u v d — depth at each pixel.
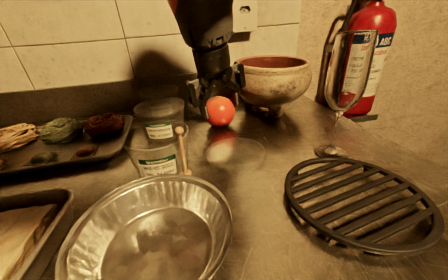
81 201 0.357
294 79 0.509
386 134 1.033
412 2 0.766
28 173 0.442
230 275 0.236
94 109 0.715
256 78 0.518
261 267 0.241
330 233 0.252
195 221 0.302
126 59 0.683
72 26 0.620
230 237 0.225
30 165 0.457
